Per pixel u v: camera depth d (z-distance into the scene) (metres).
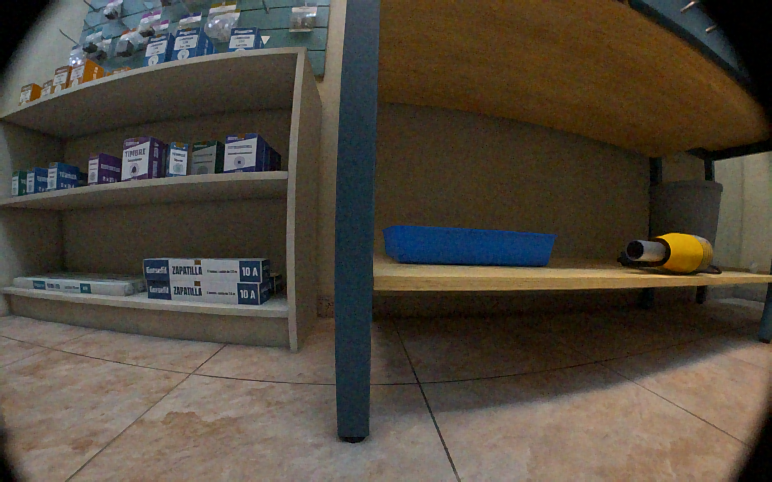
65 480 0.139
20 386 0.232
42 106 0.412
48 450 0.161
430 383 0.422
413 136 0.748
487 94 0.577
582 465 0.212
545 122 0.675
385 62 0.483
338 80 0.710
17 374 0.254
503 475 0.220
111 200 0.583
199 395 0.337
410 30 0.382
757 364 0.299
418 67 0.495
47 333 0.424
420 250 0.380
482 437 0.283
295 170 0.482
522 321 0.759
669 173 0.831
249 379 0.404
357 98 0.232
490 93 0.570
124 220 0.698
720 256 0.921
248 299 0.540
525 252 0.392
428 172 0.764
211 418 0.292
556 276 0.281
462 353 0.542
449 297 0.810
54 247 0.646
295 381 0.413
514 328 0.696
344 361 0.262
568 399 0.341
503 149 0.771
